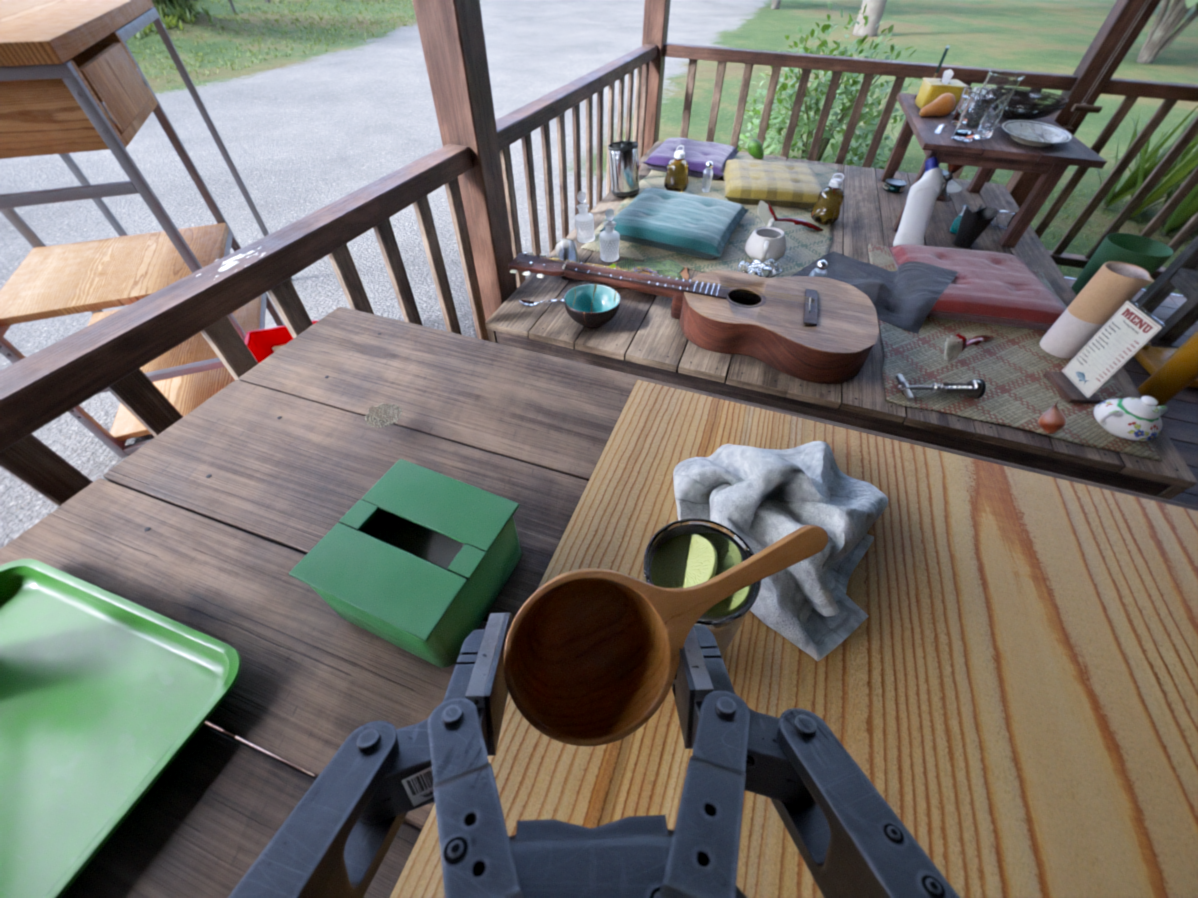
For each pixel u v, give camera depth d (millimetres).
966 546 460
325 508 476
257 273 702
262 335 1381
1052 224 2869
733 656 385
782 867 298
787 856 302
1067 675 380
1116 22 1707
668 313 1326
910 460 535
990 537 468
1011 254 1627
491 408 581
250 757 332
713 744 111
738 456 487
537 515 475
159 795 317
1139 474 971
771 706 360
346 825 96
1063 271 2453
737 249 1604
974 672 380
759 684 371
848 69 2042
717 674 138
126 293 1236
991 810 320
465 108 1037
